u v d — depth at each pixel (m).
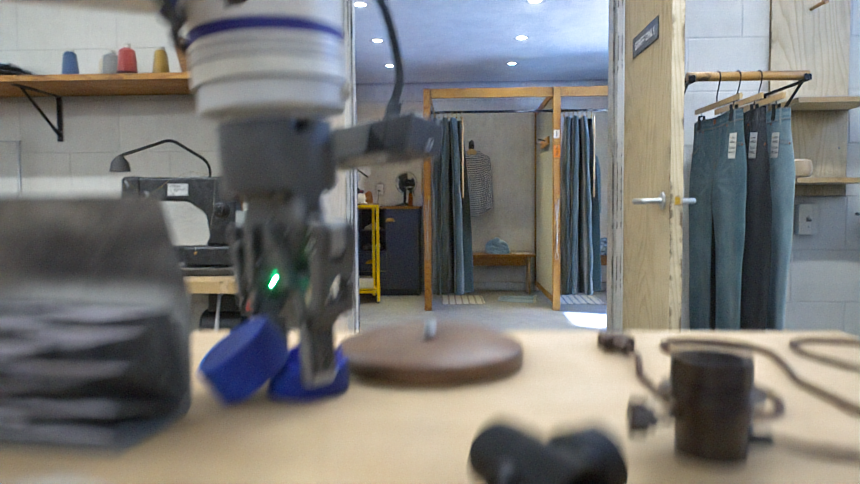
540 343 0.574
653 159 1.974
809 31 2.352
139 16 2.470
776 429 0.350
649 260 2.020
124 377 0.343
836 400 0.390
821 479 0.286
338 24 0.399
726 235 2.034
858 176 2.385
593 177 5.781
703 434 0.299
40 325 0.367
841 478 0.287
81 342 0.364
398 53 0.447
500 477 0.239
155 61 2.259
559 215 5.852
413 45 5.609
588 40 5.483
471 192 7.115
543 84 7.232
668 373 0.468
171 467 0.304
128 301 0.392
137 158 2.499
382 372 0.439
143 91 2.406
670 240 1.827
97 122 2.498
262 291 0.436
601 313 5.731
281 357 0.400
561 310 5.912
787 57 2.360
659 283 1.921
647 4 2.027
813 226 2.363
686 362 0.303
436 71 6.691
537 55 6.014
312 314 0.376
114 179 2.507
